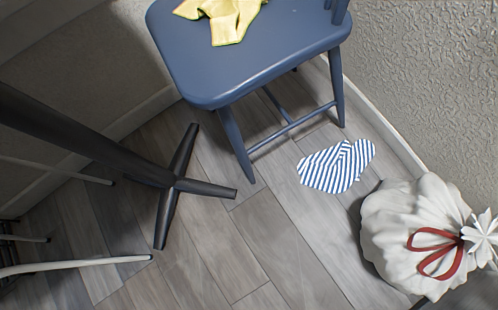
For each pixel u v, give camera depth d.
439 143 0.570
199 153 0.798
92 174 0.785
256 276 0.709
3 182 0.610
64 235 0.731
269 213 0.752
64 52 0.468
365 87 0.708
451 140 0.524
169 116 0.835
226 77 0.343
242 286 0.702
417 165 0.713
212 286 0.700
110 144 0.431
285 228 0.741
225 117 0.430
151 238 0.732
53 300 0.677
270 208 0.755
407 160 0.750
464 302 0.523
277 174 0.779
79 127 0.355
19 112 0.257
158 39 0.367
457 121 0.471
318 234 0.737
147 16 0.384
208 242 0.731
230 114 0.433
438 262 0.416
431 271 0.427
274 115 0.828
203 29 0.370
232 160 0.791
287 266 0.716
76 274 0.700
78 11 0.415
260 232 0.739
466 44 0.342
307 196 0.763
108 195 0.766
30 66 0.441
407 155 0.732
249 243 0.731
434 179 0.487
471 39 0.329
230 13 0.356
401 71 0.525
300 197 0.762
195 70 0.347
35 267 0.358
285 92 0.851
